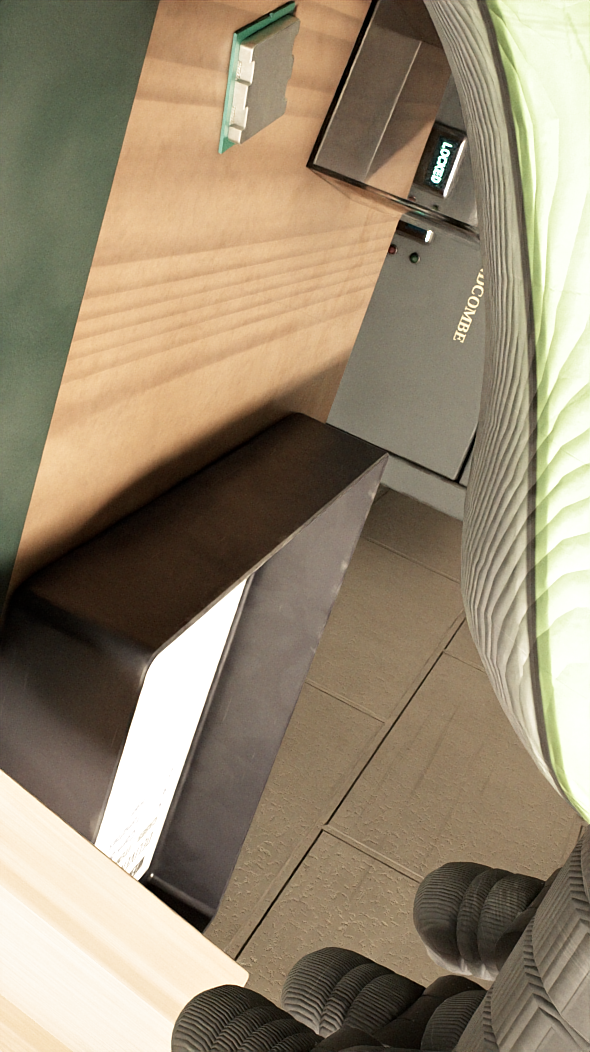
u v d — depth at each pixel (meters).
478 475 0.072
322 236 0.526
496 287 0.068
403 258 1.415
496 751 1.193
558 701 0.066
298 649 0.654
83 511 0.419
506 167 0.064
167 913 0.321
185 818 0.727
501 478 0.068
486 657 0.071
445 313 1.414
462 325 1.410
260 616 0.658
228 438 0.530
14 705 0.406
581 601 0.063
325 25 0.425
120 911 0.316
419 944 0.904
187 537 0.453
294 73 0.419
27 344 0.328
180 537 0.452
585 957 0.079
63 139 0.299
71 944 0.306
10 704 0.406
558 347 0.063
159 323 0.407
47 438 0.368
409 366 1.449
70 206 0.316
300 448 0.563
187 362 0.446
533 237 0.063
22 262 0.307
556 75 0.059
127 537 0.440
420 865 0.990
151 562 0.429
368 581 1.458
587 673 0.064
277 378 0.557
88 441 0.397
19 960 0.299
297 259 0.509
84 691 0.391
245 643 0.667
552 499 0.064
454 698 1.263
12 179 0.287
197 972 0.319
